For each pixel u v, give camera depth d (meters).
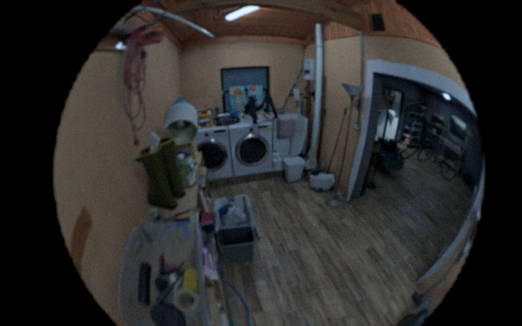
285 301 1.361
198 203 1.410
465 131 2.587
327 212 2.462
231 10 1.534
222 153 2.757
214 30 2.093
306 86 3.283
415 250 1.593
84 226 0.311
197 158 1.749
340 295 1.348
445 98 3.242
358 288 1.376
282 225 2.279
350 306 1.207
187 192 1.244
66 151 0.245
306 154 3.845
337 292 1.386
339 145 2.688
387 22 0.930
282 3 1.084
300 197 2.785
